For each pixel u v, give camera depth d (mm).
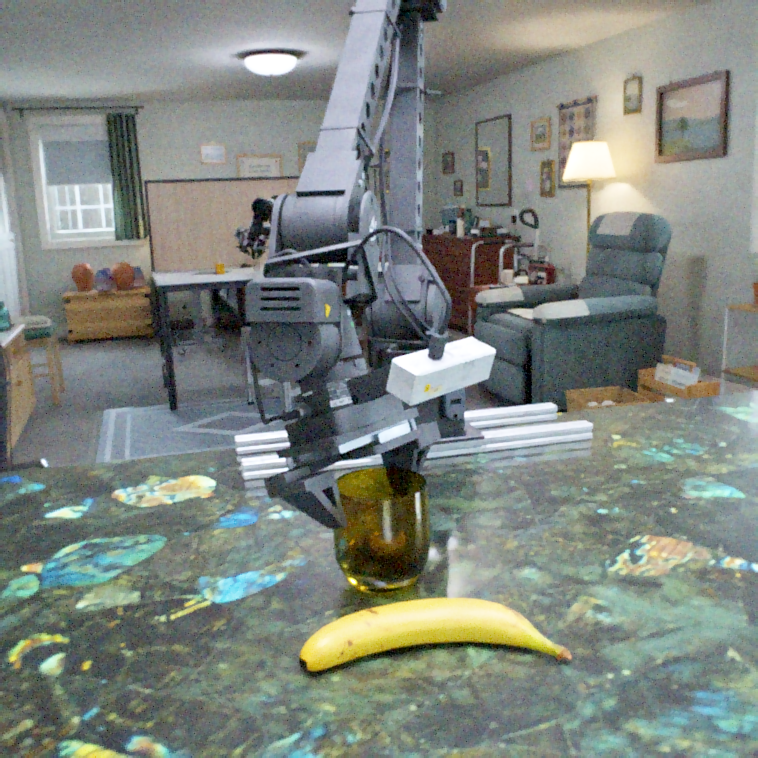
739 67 4101
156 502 832
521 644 532
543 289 4770
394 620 536
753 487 813
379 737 452
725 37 4174
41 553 714
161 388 5294
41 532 761
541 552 684
